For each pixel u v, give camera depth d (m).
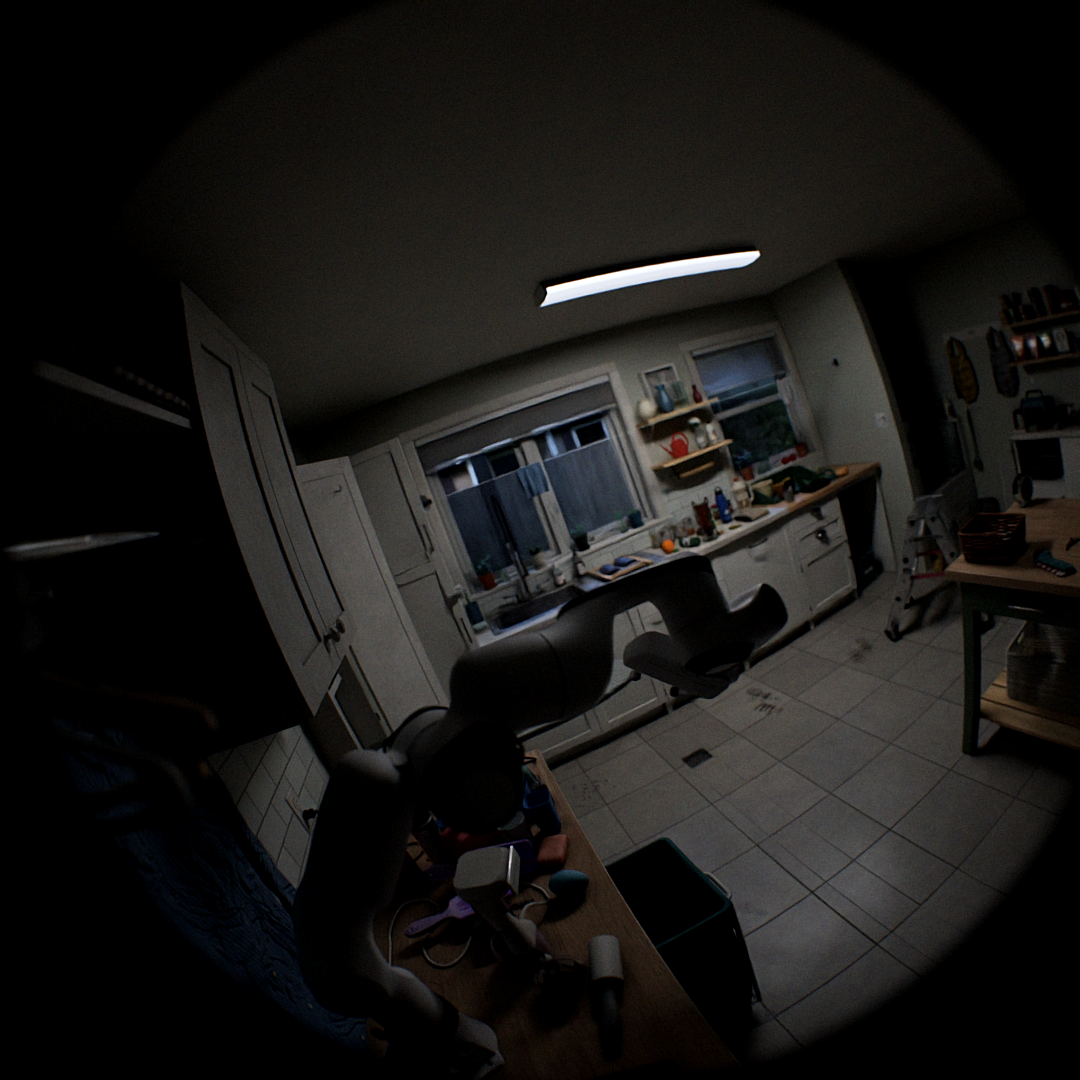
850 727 2.255
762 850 1.741
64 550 0.291
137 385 0.465
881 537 3.745
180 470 0.656
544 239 1.639
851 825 1.633
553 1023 0.525
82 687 0.169
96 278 0.598
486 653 0.563
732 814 2.043
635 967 0.619
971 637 1.515
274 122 0.551
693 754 2.666
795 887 1.462
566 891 0.828
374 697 1.877
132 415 0.467
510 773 0.479
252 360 1.087
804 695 2.732
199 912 0.416
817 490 3.407
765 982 1.078
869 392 3.369
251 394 1.007
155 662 0.646
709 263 2.329
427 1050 0.405
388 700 1.937
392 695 1.975
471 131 0.858
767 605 0.717
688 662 0.706
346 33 0.418
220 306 1.082
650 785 2.506
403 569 2.688
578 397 3.541
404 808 0.480
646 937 0.684
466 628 2.753
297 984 0.476
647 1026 0.480
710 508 3.823
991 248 2.504
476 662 0.551
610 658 0.612
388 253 1.305
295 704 0.723
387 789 0.470
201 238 0.753
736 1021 0.954
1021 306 2.366
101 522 0.608
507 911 0.669
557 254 1.829
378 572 2.157
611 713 3.045
